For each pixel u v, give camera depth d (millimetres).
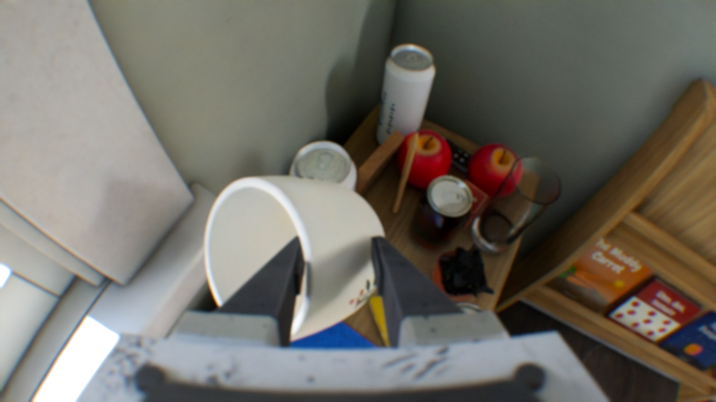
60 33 124
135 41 189
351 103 594
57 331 229
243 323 76
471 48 534
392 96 455
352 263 144
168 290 263
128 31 179
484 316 80
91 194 192
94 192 194
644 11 323
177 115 261
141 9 179
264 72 339
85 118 165
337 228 141
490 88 575
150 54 206
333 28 412
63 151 159
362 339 406
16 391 192
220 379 52
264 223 194
